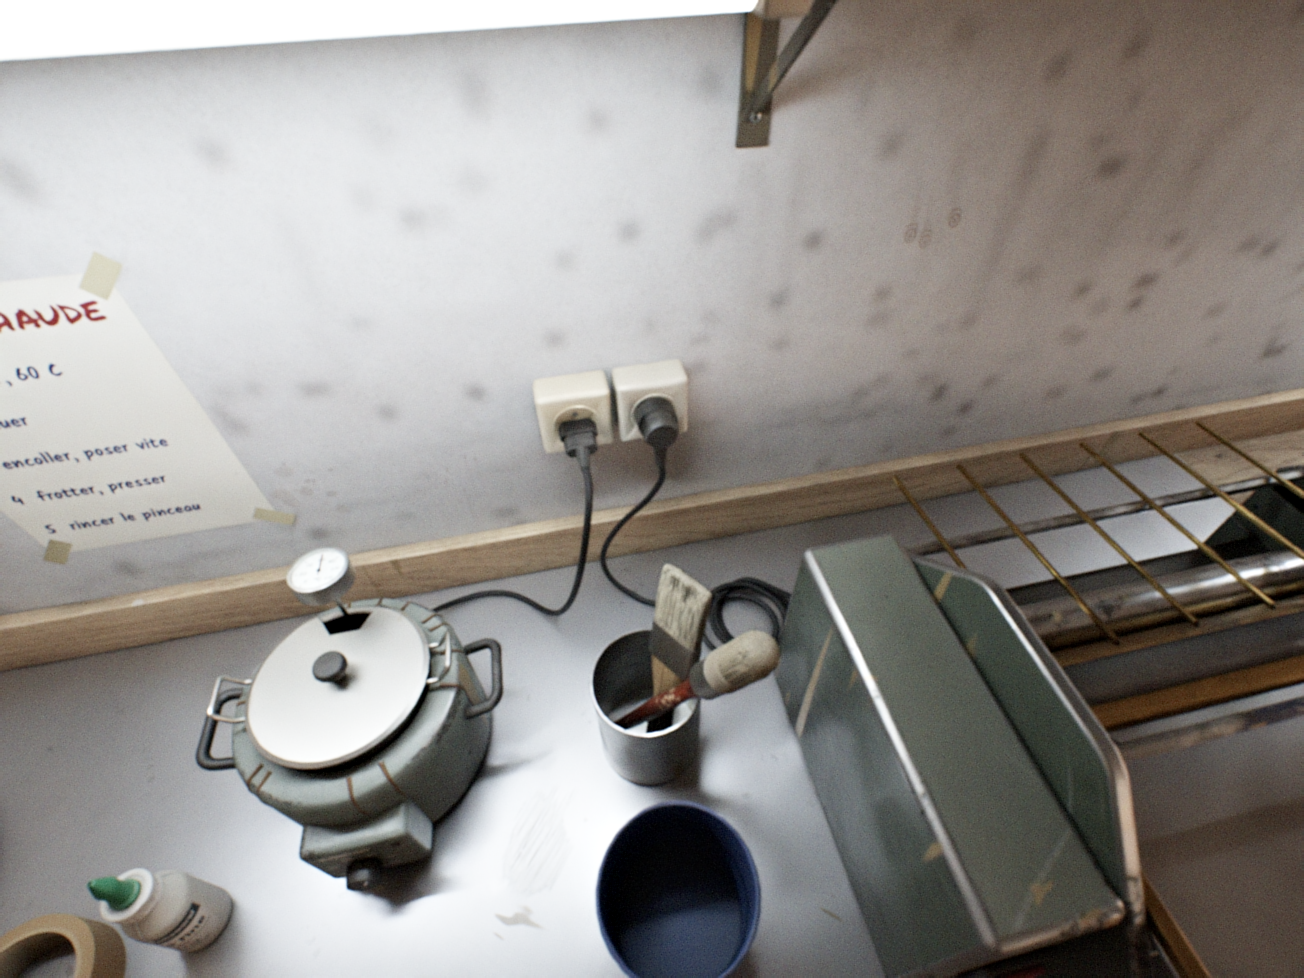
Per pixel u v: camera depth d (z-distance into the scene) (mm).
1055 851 347
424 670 498
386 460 593
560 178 446
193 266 435
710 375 605
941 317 616
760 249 520
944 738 390
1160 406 804
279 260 444
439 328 508
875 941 478
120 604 631
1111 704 426
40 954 491
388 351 513
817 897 511
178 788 576
